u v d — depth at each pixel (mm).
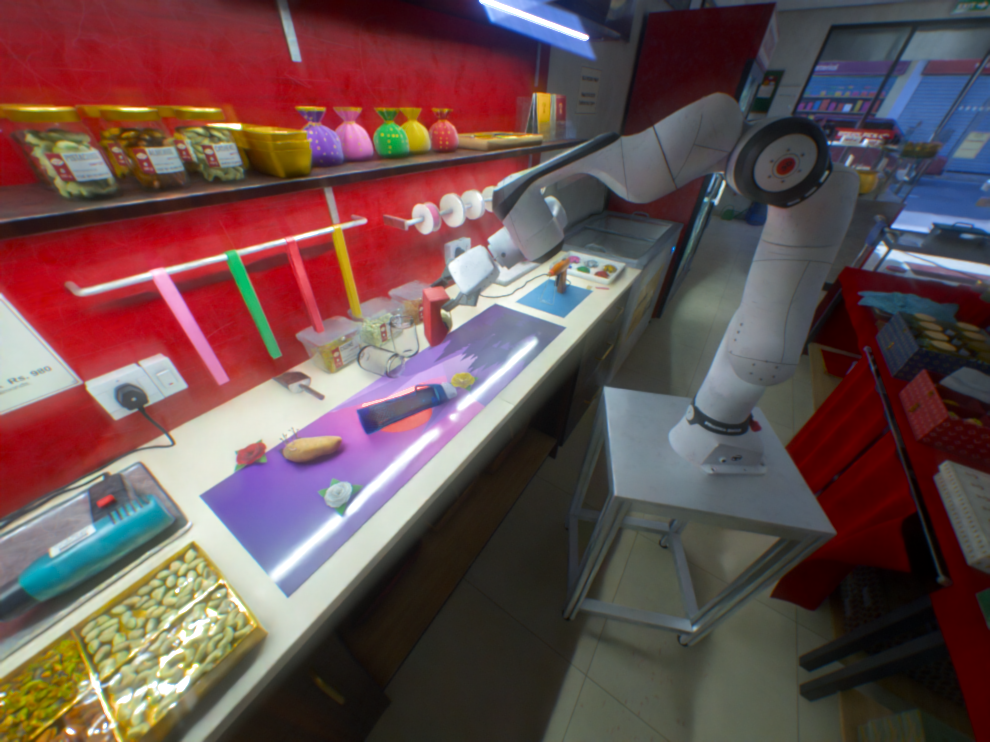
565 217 772
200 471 737
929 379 1136
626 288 1577
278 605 547
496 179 1492
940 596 780
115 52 560
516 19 1044
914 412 1133
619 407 1007
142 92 598
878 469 1117
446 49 1058
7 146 511
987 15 3932
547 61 1485
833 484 1343
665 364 2588
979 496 852
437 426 854
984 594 715
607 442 938
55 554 523
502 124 1395
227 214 759
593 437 1170
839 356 2437
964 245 2076
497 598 1337
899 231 2488
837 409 1554
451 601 1325
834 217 521
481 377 1010
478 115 1268
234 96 698
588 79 1856
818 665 1147
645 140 561
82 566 535
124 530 568
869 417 1311
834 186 506
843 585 1244
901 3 4194
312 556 605
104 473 684
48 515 649
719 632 1270
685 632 1162
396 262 1202
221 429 830
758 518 744
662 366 2567
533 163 1684
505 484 1557
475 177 1377
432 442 813
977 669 659
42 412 638
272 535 632
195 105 657
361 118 922
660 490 792
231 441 802
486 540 1362
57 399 648
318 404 906
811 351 2491
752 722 1086
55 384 637
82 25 526
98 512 601
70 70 531
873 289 1998
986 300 1571
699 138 525
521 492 1678
